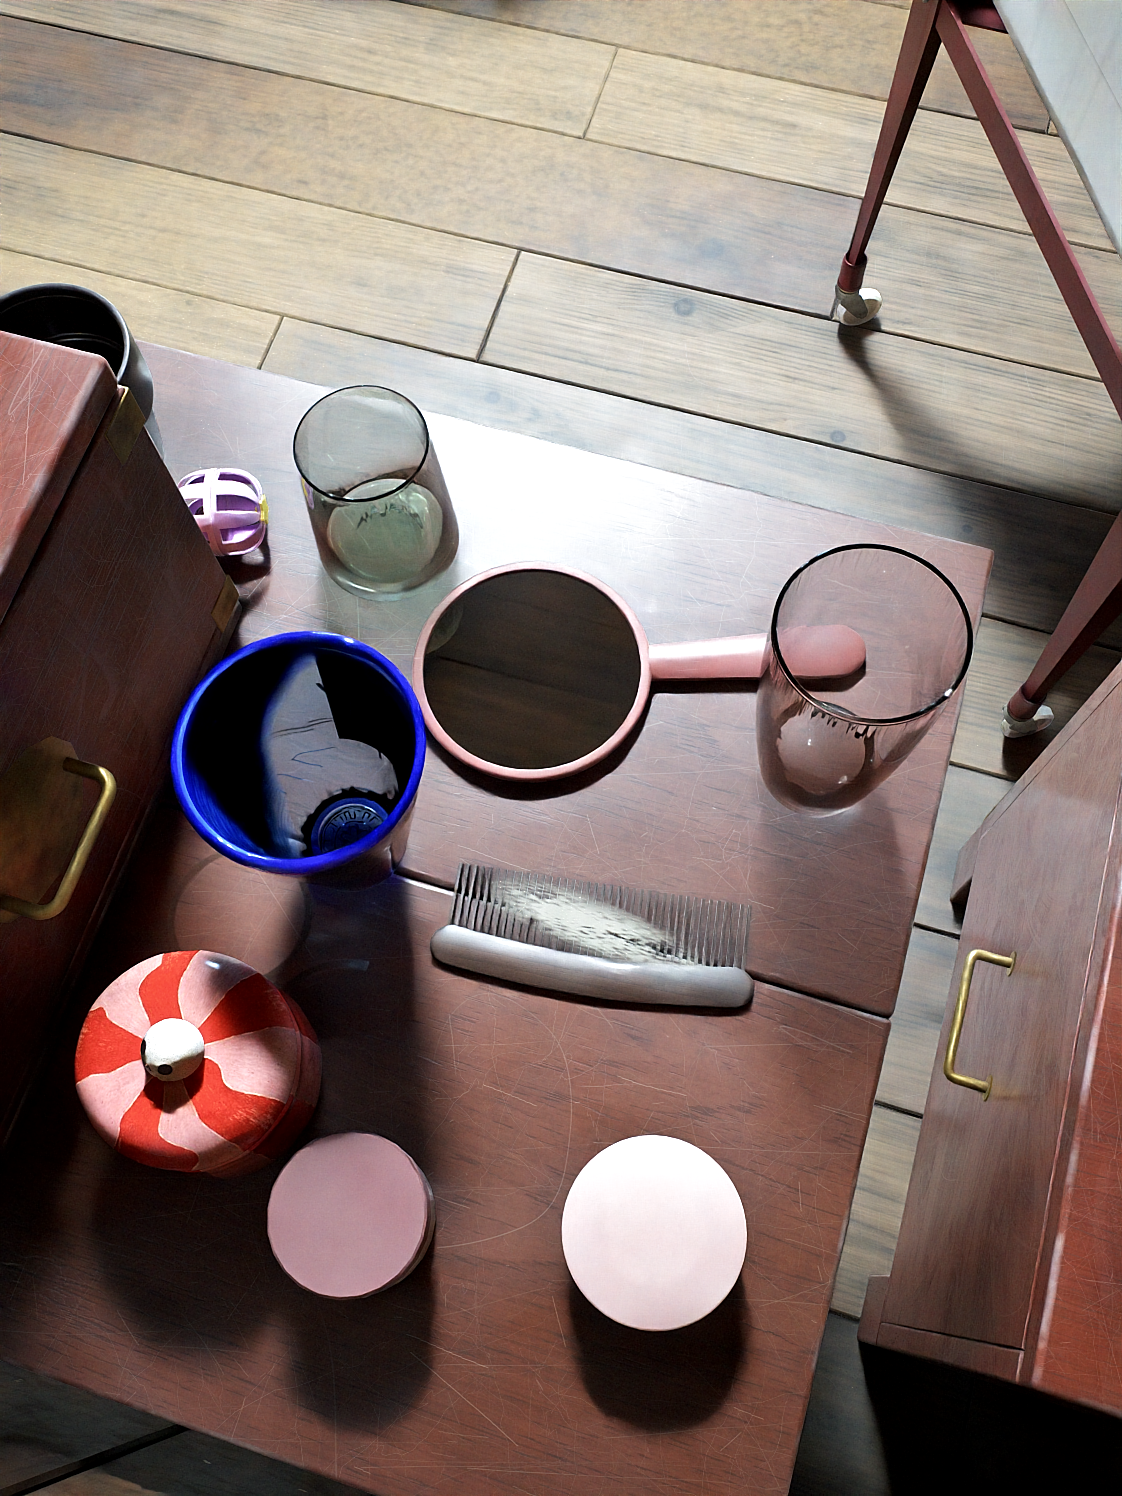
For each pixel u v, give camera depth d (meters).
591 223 1.759
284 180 1.800
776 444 1.633
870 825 0.649
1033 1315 0.790
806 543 0.704
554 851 0.649
